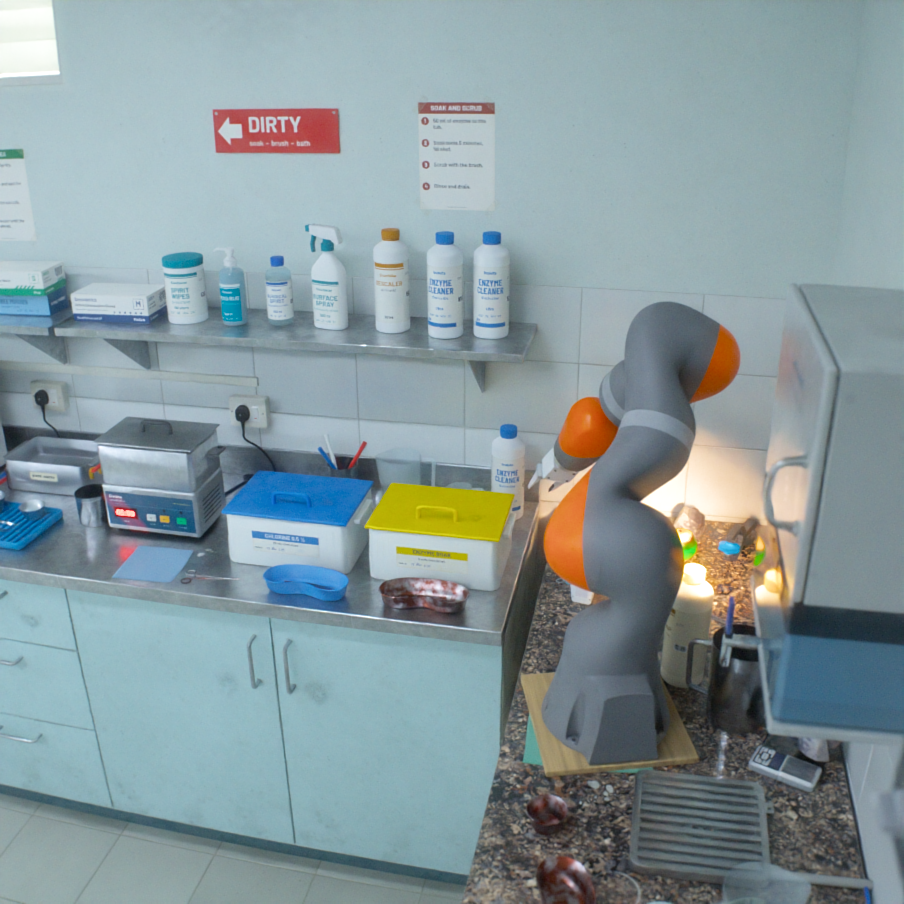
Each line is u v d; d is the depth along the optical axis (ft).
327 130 7.772
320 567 7.366
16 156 8.470
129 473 7.859
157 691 7.827
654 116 7.217
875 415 3.361
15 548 7.829
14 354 9.275
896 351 3.500
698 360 5.720
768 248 7.407
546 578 7.438
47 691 8.132
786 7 6.718
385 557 7.341
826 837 4.952
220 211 8.262
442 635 6.894
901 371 3.295
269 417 8.899
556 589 7.291
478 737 7.280
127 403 9.200
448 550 7.197
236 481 9.049
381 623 6.968
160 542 7.979
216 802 8.195
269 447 9.042
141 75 7.939
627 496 5.476
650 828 4.983
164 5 7.668
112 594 7.430
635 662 5.412
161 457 7.728
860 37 6.649
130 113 8.090
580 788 5.356
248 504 7.579
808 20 6.719
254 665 7.482
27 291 8.280
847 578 3.622
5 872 8.270
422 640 7.038
